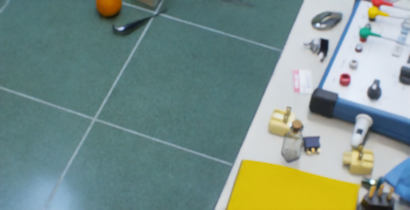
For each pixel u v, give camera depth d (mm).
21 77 2336
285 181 1070
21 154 2184
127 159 2190
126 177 2158
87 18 2476
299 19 1255
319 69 1199
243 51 2425
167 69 2374
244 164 1089
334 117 1150
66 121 2253
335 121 1146
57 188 2129
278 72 1193
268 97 1165
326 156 1111
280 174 1077
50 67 2361
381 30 1194
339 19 1259
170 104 2302
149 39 2437
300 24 1249
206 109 2297
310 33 1239
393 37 1185
